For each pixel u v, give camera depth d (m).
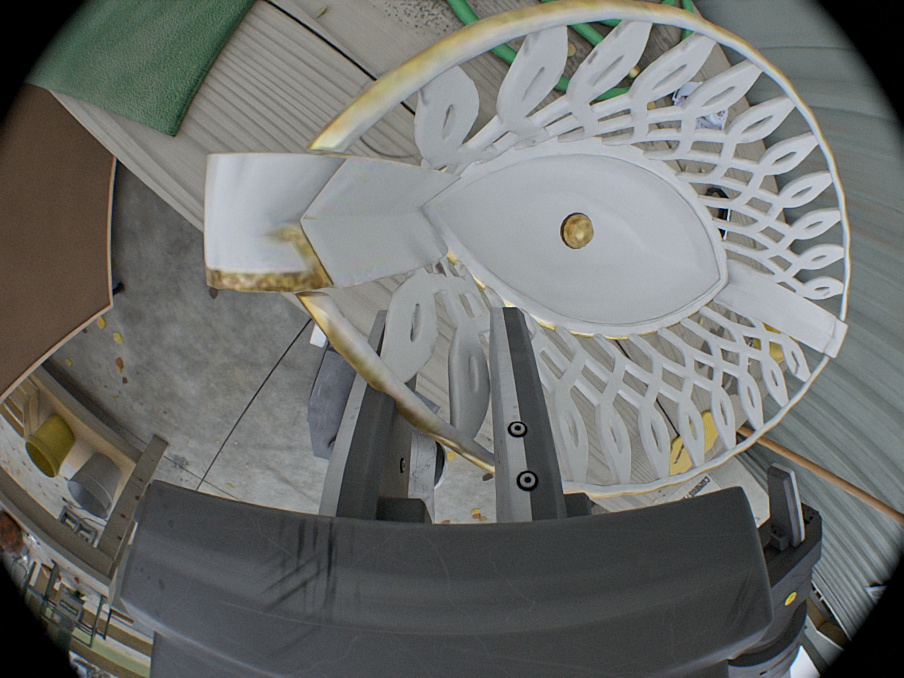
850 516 0.586
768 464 1.338
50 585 0.385
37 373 0.784
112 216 0.819
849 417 0.484
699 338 0.447
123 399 1.132
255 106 0.222
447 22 0.220
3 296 0.314
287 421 1.360
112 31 0.118
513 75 0.058
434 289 0.092
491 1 0.213
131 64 0.150
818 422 0.666
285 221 0.052
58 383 0.886
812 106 0.198
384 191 0.069
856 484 0.515
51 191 0.419
